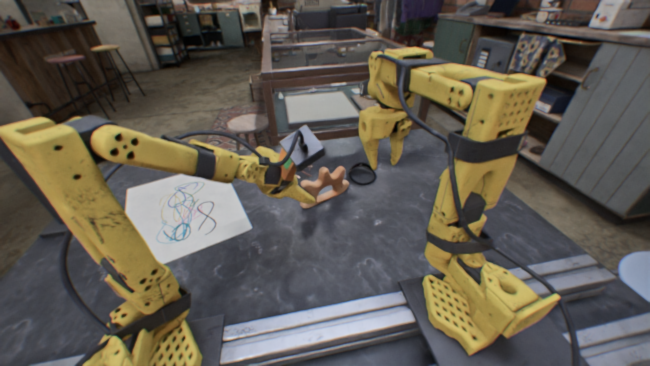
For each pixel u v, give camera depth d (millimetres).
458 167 236
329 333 298
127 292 230
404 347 320
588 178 1515
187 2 6436
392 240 458
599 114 1423
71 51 3292
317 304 368
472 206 267
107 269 224
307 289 388
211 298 382
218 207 546
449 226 285
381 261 423
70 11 6174
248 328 306
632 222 1469
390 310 324
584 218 1516
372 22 7154
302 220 506
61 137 154
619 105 1334
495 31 2285
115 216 188
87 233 187
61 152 156
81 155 164
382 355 314
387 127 361
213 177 263
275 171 339
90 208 174
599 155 1447
